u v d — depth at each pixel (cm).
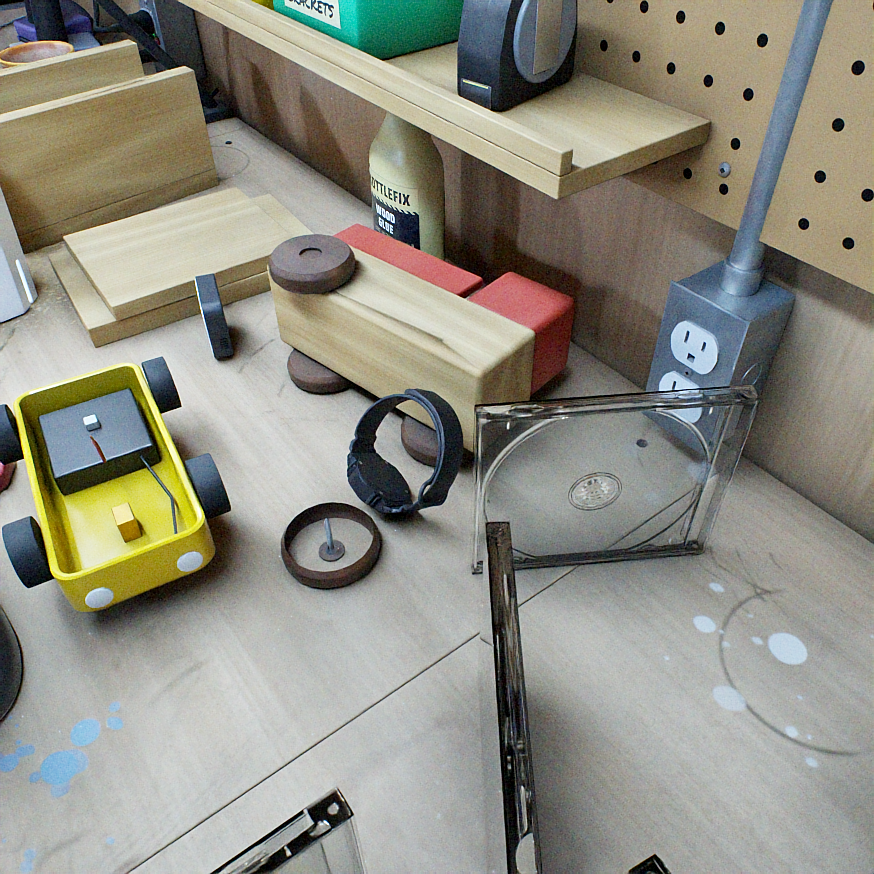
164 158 78.1
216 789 36.8
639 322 56.2
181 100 76.3
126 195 77.4
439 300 51.4
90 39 97.7
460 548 47.2
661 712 39.4
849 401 45.0
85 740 38.5
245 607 44.2
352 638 42.7
